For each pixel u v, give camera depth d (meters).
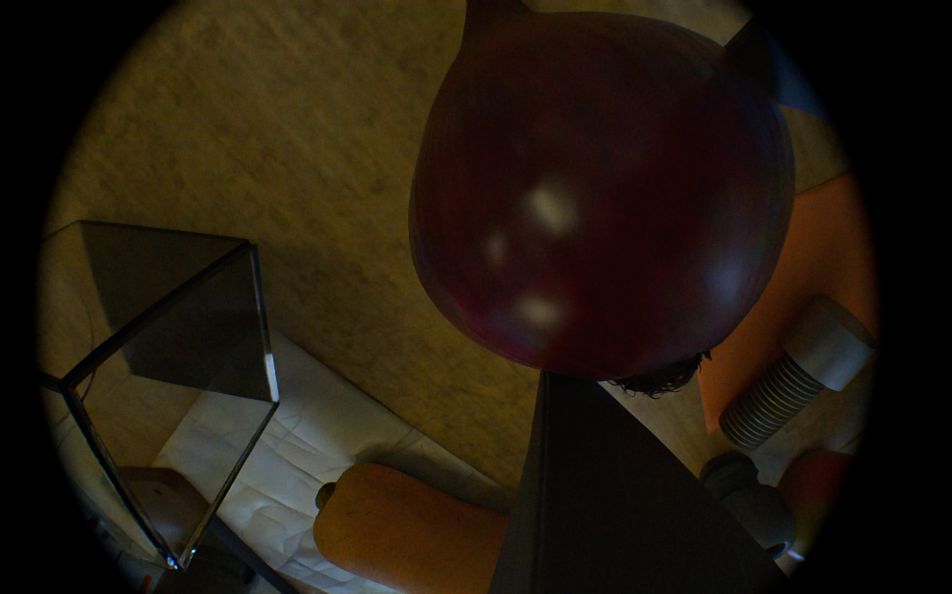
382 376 0.150
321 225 0.118
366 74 0.096
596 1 0.084
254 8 0.087
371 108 0.100
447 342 0.140
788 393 0.121
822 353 0.105
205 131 0.104
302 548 0.230
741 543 0.050
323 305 0.134
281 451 0.177
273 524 0.216
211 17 0.087
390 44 0.092
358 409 0.159
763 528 0.129
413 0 0.086
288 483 0.191
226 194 0.114
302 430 0.168
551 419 0.060
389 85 0.097
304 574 0.252
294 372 0.150
